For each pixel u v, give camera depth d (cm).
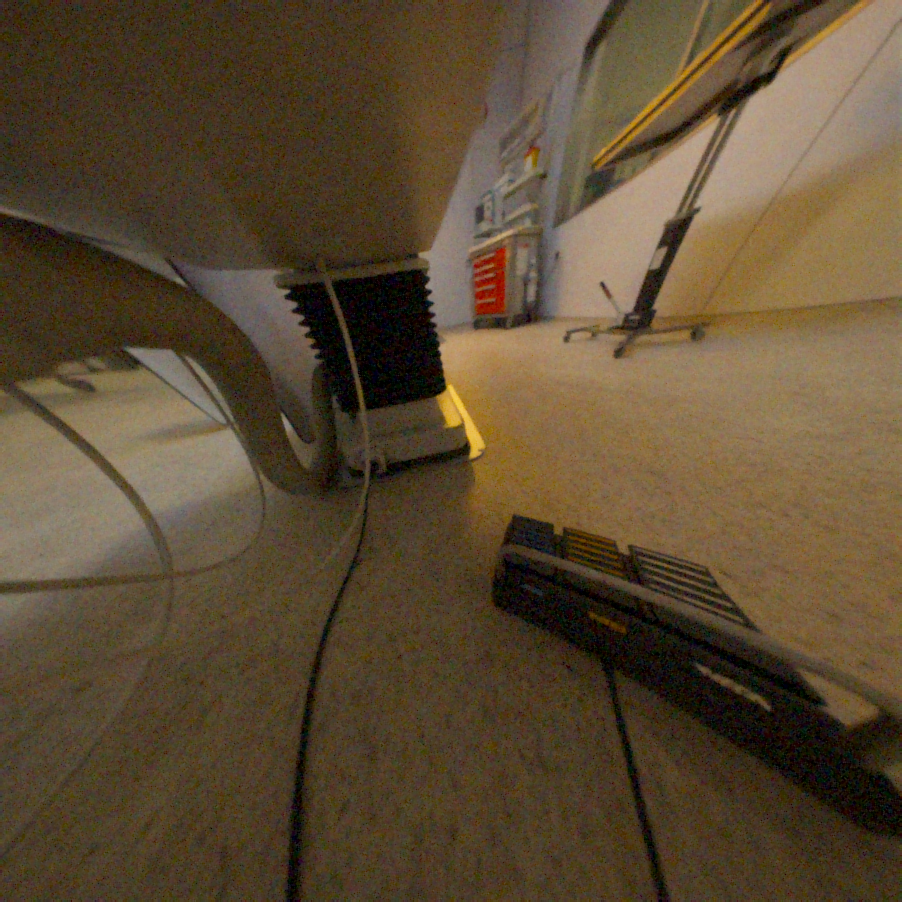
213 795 31.3
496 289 299.2
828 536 44.6
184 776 32.9
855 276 123.8
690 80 105.0
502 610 38.2
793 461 57.9
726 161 152.9
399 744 30.0
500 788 27.3
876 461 56.6
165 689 39.5
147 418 165.2
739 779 27.6
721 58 98.9
